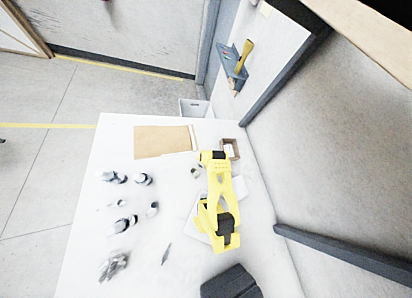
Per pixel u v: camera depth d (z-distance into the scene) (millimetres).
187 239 350
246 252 392
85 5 1102
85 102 1236
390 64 84
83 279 254
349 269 289
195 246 349
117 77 1518
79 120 1141
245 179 519
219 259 357
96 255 275
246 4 592
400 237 218
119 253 289
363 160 255
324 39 291
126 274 278
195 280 317
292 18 241
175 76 1933
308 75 346
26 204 800
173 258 320
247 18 592
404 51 79
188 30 1426
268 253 416
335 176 302
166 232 339
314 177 349
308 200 370
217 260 354
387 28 84
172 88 1788
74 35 1268
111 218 311
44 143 973
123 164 376
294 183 412
